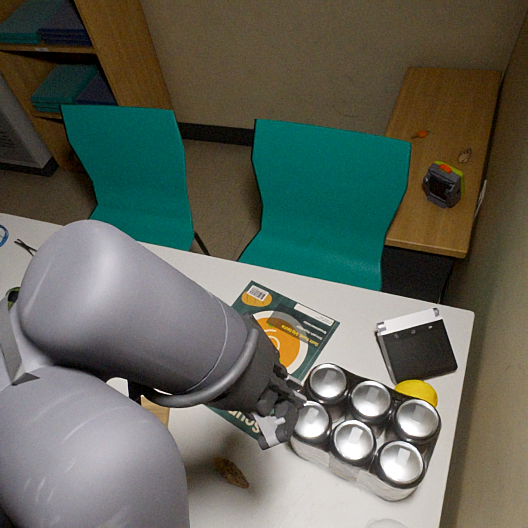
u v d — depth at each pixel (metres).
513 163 0.925
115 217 1.487
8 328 0.217
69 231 0.219
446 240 1.217
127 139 1.275
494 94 1.472
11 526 0.489
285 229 1.277
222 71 1.959
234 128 2.195
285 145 1.088
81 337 0.203
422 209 1.285
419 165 1.373
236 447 0.751
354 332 0.818
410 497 0.665
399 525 0.633
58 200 2.320
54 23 1.733
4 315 0.223
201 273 0.955
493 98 1.463
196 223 2.051
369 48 1.647
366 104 1.837
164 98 2.147
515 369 0.548
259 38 1.771
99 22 1.650
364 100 1.826
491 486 0.523
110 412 0.187
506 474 0.483
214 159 2.255
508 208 0.853
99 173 1.416
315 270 1.244
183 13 1.801
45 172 2.408
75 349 0.208
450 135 1.414
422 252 1.283
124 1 1.742
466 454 0.679
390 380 0.761
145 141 1.257
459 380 0.739
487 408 0.629
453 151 1.377
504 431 0.528
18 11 1.910
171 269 0.247
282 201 1.218
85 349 0.209
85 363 0.224
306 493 0.694
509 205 0.851
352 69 1.737
